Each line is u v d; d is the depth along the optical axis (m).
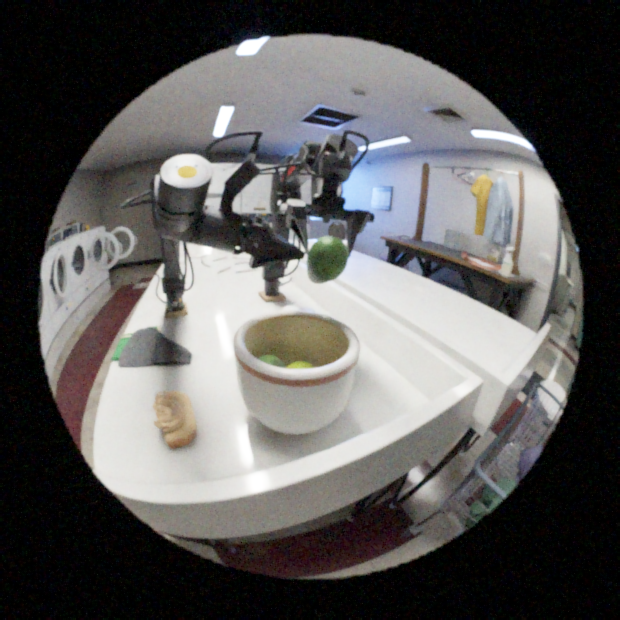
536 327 1.898
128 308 2.551
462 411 0.374
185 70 0.806
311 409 0.302
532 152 1.079
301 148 0.429
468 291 1.980
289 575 0.423
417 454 0.336
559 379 1.490
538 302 1.860
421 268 3.392
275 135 3.276
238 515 0.203
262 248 0.310
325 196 0.372
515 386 0.425
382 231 4.506
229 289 0.994
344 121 2.460
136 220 4.179
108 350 1.709
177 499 0.169
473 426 0.427
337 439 0.367
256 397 0.308
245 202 4.033
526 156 1.394
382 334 0.621
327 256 0.344
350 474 0.261
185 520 0.174
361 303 0.728
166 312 0.711
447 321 0.838
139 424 0.327
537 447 0.492
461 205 2.753
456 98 1.113
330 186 0.373
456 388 0.374
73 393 1.073
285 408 0.298
